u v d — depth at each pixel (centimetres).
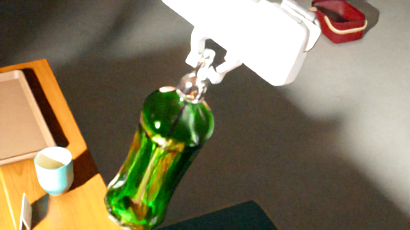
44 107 170.7
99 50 391.4
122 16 434.6
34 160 136.2
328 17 424.4
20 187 140.5
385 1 450.9
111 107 334.5
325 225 251.7
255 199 267.3
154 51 389.6
